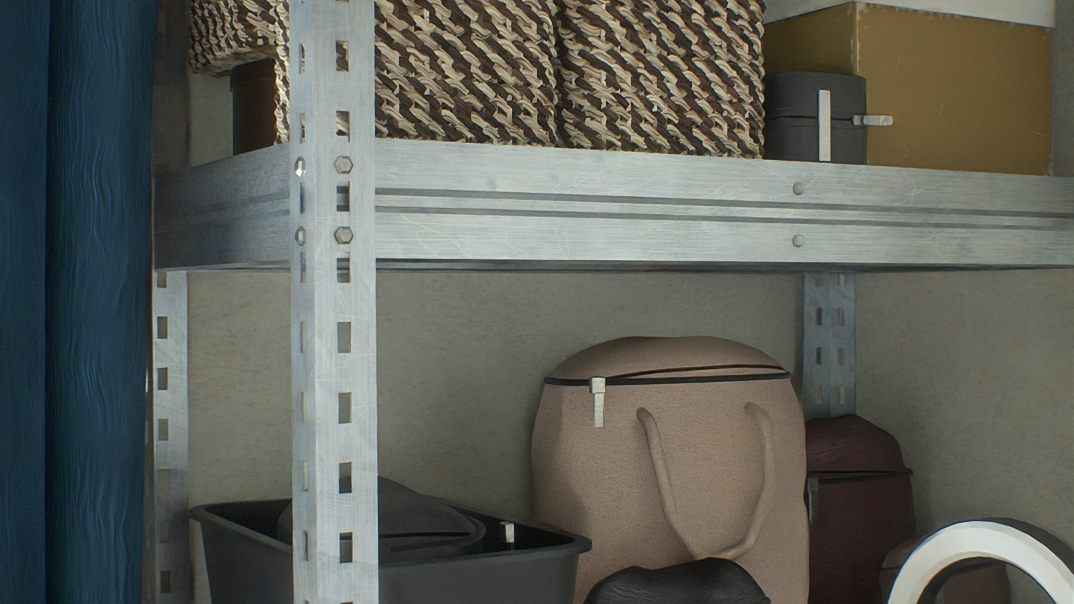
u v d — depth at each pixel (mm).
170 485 1097
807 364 1426
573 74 918
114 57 954
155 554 1057
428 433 1257
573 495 1070
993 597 1169
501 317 1294
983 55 1131
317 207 789
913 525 1292
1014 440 1270
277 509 1108
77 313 967
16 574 918
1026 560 840
